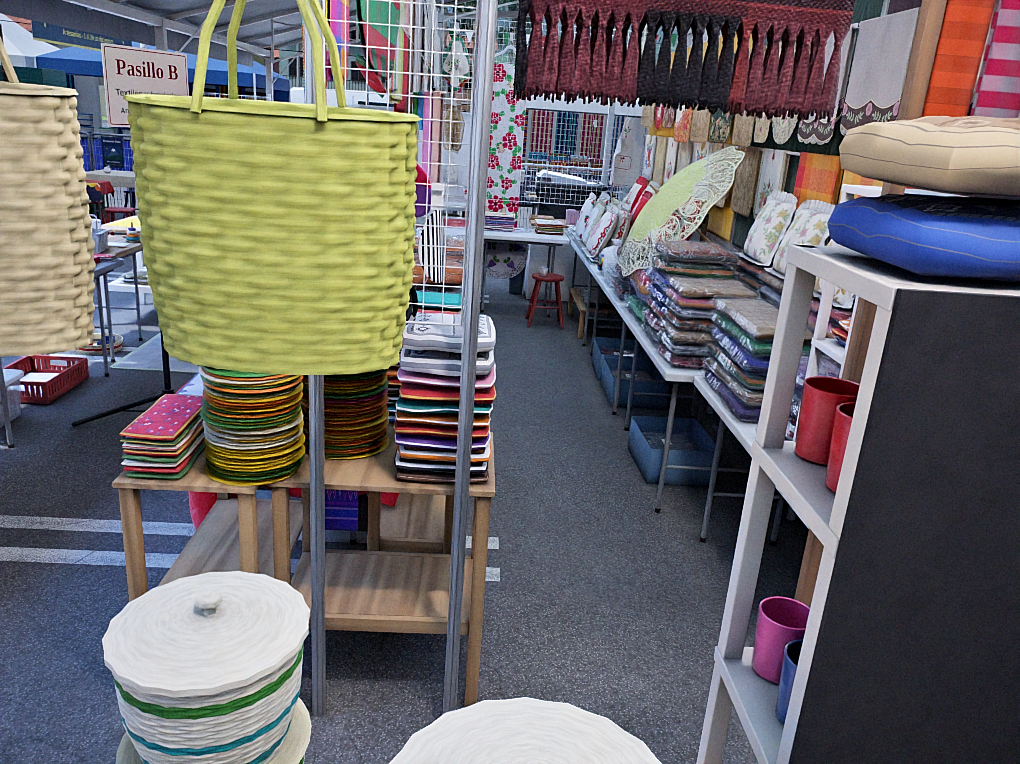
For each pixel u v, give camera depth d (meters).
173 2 6.842
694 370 3.557
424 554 2.765
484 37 1.787
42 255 0.825
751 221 4.555
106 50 3.568
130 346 5.746
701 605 3.117
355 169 0.791
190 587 0.903
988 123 0.649
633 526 3.694
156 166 0.792
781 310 0.872
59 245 0.831
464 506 2.165
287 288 0.823
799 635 0.927
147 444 2.145
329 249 0.813
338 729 2.363
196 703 0.774
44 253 0.824
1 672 2.490
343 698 2.488
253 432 2.124
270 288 0.821
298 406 2.230
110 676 2.507
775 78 0.801
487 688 2.578
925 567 0.714
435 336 2.123
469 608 2.481
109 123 3.652
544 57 0.790
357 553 2.741
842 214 0.768
